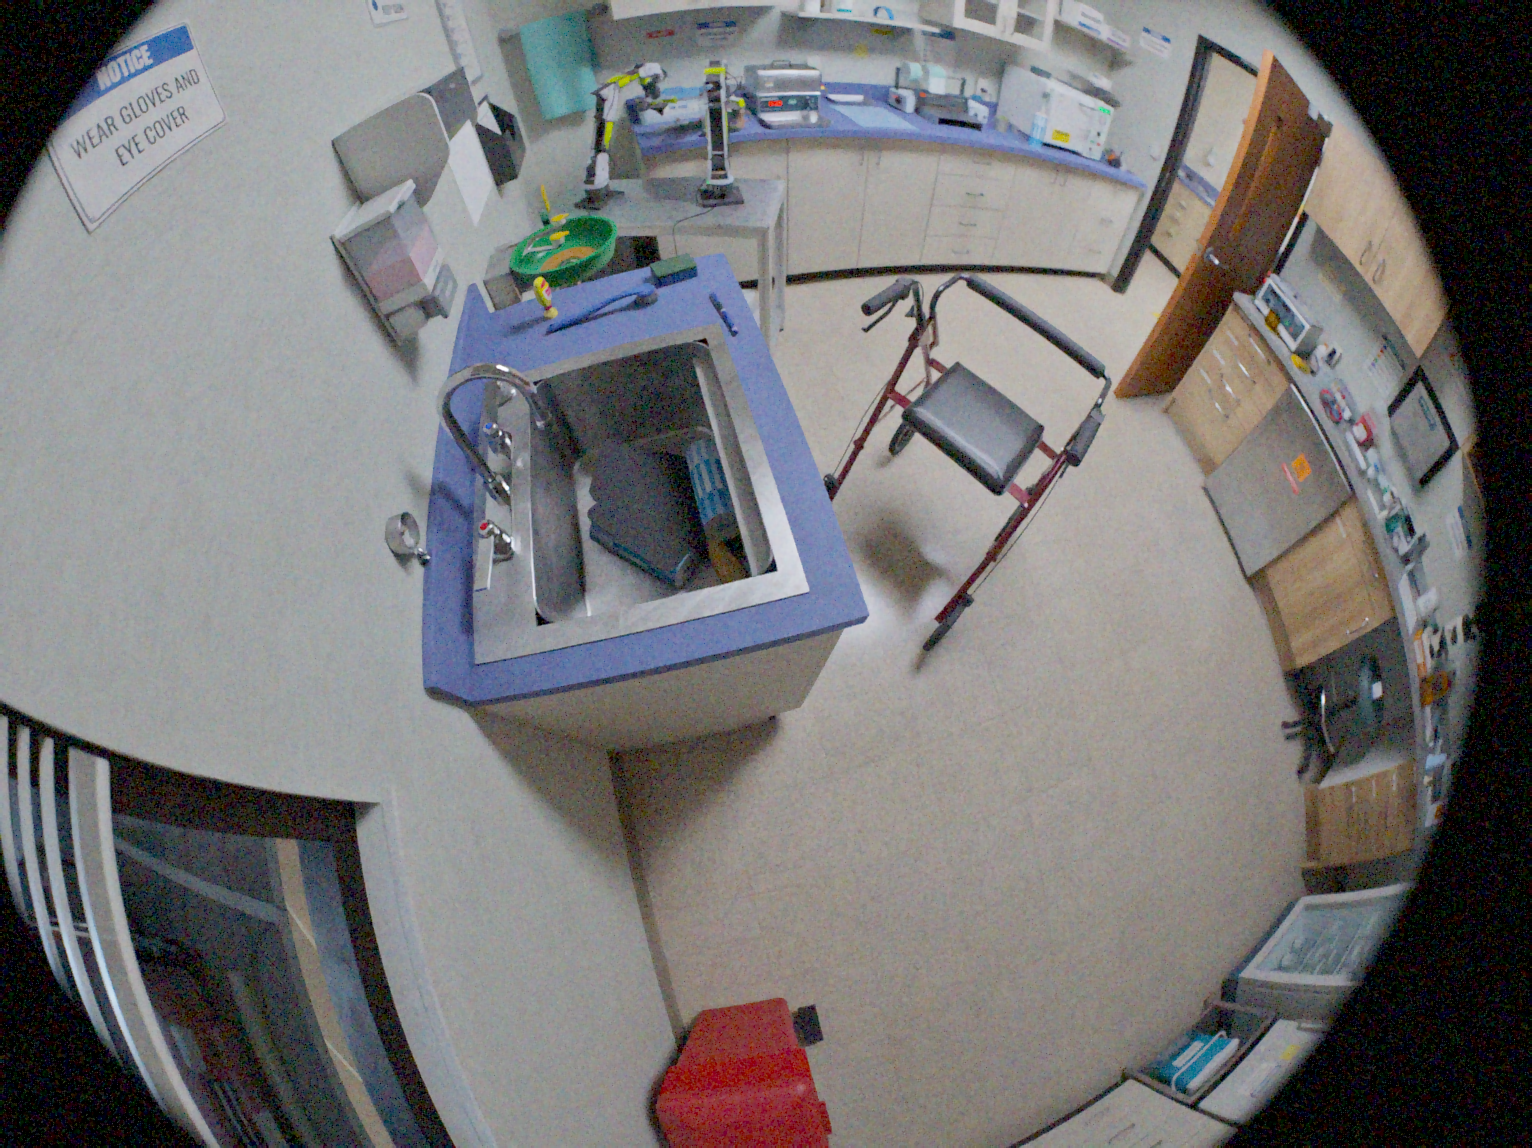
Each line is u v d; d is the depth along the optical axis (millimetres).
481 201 669
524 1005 473
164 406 203
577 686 676
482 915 499
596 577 992
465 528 774
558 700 731
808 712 1472
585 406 1004
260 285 313
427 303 602
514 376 590
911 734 1407
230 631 269
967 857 1211
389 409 604
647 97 1356
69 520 107
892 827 1290
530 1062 399
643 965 1007
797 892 1234
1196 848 1000
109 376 136
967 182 1768
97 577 132
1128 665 1383
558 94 1508
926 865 1221
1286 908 600
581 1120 393
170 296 188
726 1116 518
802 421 1939
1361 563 638
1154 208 1634
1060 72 1395
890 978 1066
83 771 85
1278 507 1130
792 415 823
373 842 388
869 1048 950
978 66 1504
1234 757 1107
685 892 1261
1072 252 2141
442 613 639
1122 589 1509
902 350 2086
